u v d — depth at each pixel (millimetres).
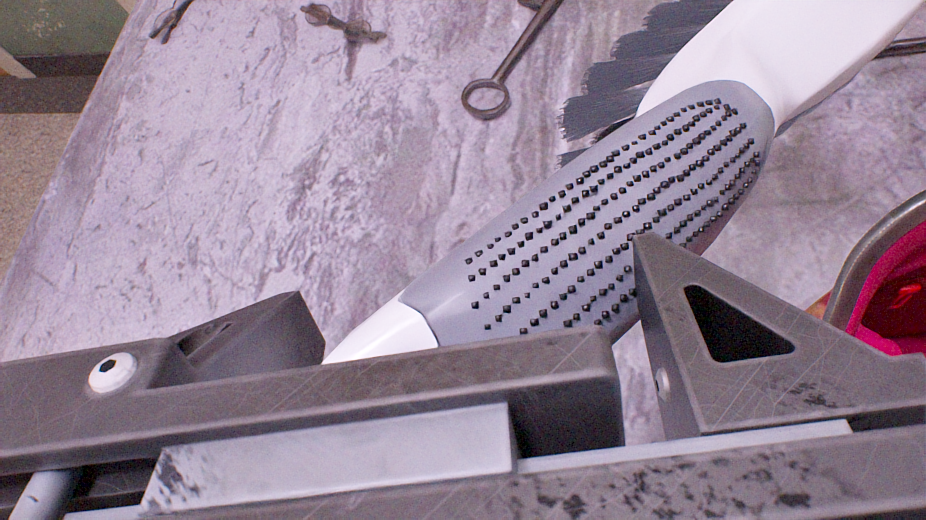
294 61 624
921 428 54
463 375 69
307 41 632
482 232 133
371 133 563
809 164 453
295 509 61
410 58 589
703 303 108
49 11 1844
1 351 561
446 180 523
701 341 97
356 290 500
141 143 628
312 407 70
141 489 79
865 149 448
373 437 68
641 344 429
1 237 1887
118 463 81
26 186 1953
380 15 622
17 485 83
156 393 76
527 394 67
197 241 559
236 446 71
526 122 527
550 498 56
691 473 55
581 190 131
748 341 102
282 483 66
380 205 528
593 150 141
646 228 128
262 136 593
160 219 581
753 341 101
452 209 510
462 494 58
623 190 129
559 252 124
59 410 78
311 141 576
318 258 521
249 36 656
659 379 107
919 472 51
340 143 566
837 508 50
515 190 503
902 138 445
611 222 127
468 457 64
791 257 429
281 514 60
